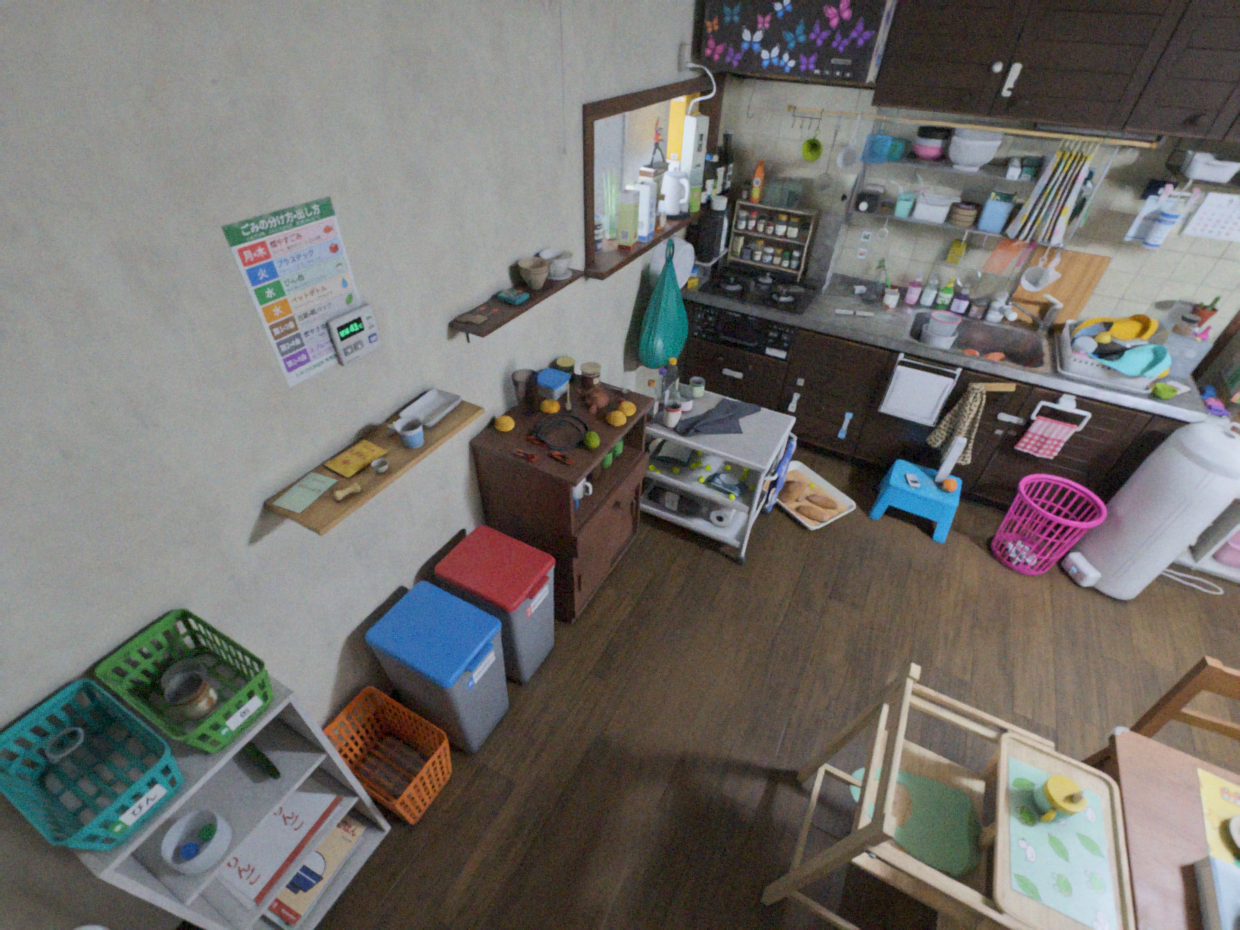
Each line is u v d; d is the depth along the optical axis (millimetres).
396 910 1679
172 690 1174
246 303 1183
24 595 1015
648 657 2335
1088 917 1130
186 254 1057
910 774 1505
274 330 1254
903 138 2680
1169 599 2633
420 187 1469
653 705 2180
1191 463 2214
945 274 2995
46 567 1030
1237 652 2426
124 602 1170
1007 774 1335
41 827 933
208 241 1082
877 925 1682
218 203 1075
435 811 1882
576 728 2105
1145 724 1588
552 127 1845
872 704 1585
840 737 1726
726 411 2590
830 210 3083
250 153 1094
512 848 1807
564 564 2196
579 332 2456
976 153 2459
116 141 917
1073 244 2671
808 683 2266
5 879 1149
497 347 1983
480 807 1895
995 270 2878
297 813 1587
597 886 1737
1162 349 2400
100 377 1005
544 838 1831
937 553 2813
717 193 3110
